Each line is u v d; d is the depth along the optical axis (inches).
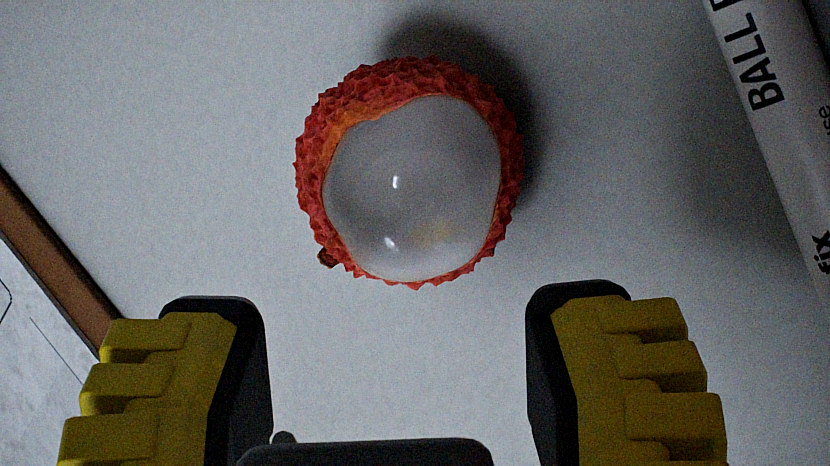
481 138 12.05
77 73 15.36
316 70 13.79
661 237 12.38
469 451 7.05
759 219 11.89
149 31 14.73
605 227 12.62
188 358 10.24
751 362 12.22
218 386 10.12
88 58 15.23
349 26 13.49
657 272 12.47
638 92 12.18
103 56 15.12
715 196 12.04
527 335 10.72
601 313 10.40
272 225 14.50
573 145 12.60
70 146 15.66
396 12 13.20
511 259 13.18
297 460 7.04
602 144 12.46
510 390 13.51
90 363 15.98
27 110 15.86
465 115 12.03
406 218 11.99
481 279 13.39
